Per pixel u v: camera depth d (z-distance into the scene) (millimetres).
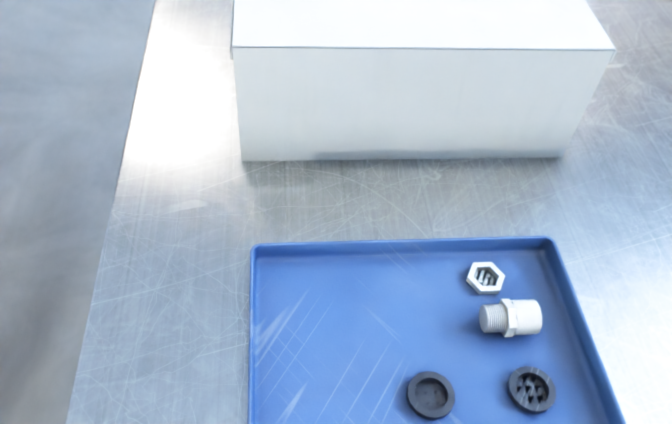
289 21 470
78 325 1344
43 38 2008
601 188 547
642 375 428
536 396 408
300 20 472
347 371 411
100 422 381
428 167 548
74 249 1474
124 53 1987
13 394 1234
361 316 440
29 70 1897
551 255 479
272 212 501
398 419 392
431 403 400
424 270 470
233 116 574
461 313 448
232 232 485
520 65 482
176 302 440
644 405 414
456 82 489
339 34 463
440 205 520
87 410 385
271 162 538
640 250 503
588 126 602
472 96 502
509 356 427
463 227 505
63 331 1332
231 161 536
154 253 466
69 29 2051
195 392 397
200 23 669
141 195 503
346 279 460
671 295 475
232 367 411
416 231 499
